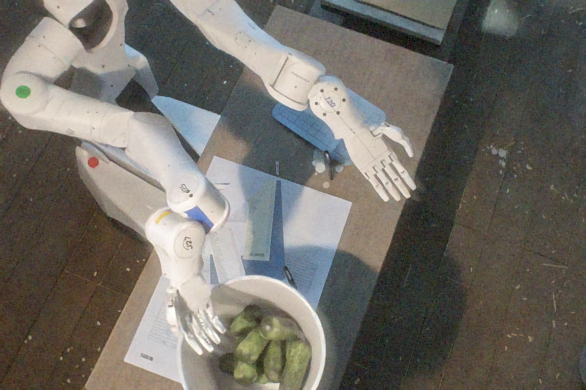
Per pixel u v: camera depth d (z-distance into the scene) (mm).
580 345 2228
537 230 2384
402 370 2193
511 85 2613
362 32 2312
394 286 2301
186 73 2620
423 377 2185
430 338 2234
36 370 2183
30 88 1162
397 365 2199
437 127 2539
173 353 1475
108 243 2351
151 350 1477
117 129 1236
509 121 2552
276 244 1572
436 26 2196
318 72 1055
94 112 1210
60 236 2358
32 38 1193
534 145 2514
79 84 1489
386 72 1758
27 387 2163
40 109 1167
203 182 988
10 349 2207
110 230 2369
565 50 2678
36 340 2220
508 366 2201
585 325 2254
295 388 1319
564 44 2689
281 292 1239
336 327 1500
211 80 2609
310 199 1617
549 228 2381
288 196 1620
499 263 2336
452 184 2448
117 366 1464
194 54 2654
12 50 2652
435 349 2220
